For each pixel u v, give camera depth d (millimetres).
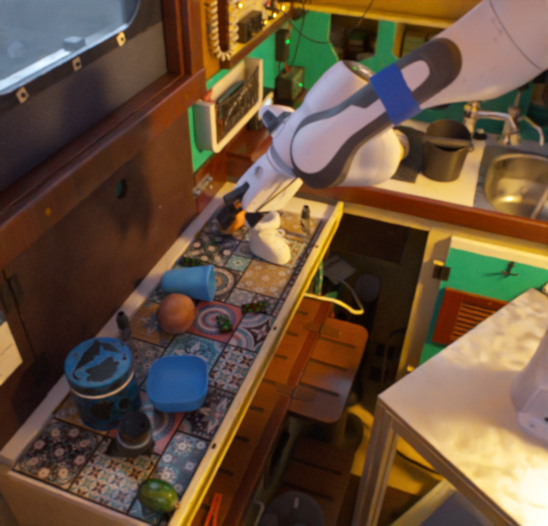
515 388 1014
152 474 874
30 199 826
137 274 1174
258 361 1031
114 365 888
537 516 854
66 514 897
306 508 1244
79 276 982
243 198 956
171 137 1174
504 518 870
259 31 1408
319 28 1688
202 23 1218
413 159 1564
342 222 1620
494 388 1036
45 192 842
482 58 659
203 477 858
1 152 818
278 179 929
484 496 885
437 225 1410
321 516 1257
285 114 893
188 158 1270
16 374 886
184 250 1304
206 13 1225
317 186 778
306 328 1520
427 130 1473
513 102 1626
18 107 829
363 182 821
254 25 1375
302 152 759
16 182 856
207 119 1252
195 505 844
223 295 1184
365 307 1908
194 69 1193
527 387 970
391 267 2271
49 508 907
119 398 898
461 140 1434
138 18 1056
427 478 1798
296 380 1388
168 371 1010
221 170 1463
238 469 1205
